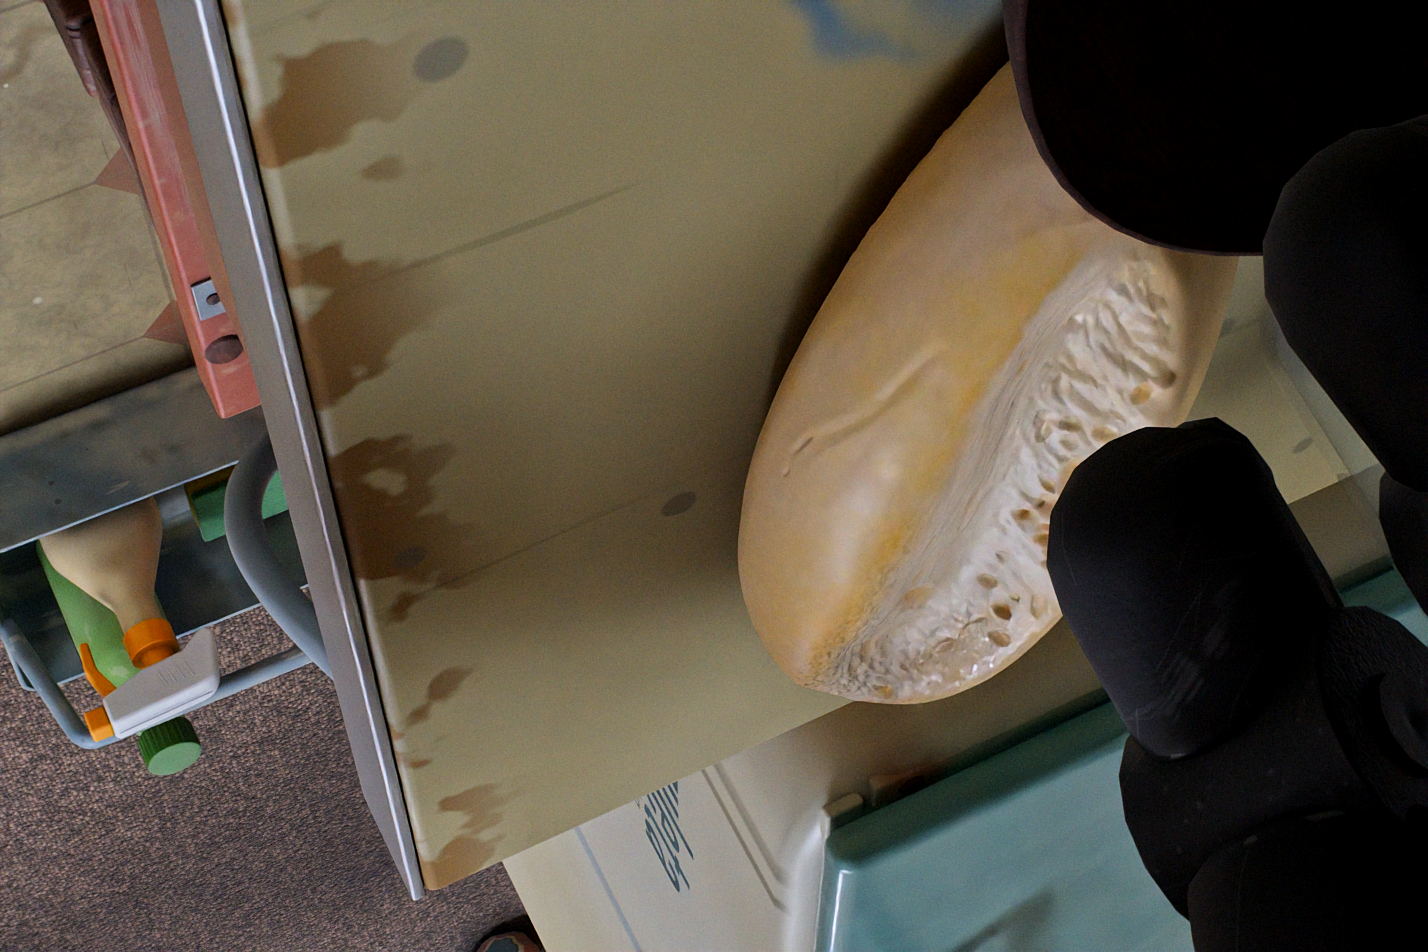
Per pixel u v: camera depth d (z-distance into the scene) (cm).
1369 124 36.7
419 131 33.0
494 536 42.0
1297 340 14.3
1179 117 34.7
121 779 218.6
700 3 33.7
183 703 167.6
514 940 281.3
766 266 39.4
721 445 43.2
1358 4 36.7
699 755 52.9
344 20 30.8
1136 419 39.1
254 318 36.7
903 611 42.8
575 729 49.2
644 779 52.6
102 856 227.7
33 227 159.1
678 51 34.2
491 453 40.0
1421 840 14.1
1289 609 14.6
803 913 62.4
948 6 36.3
